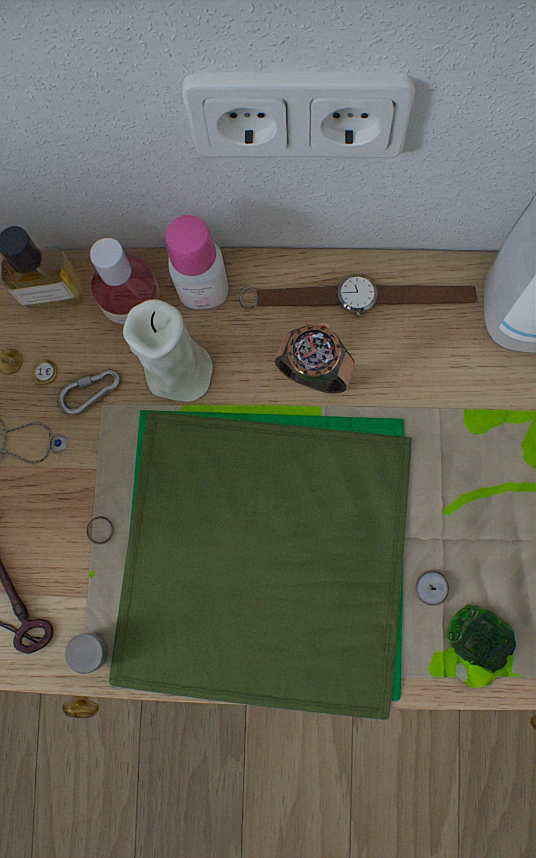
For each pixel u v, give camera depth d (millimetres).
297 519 610
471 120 487
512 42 413
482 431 623
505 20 396
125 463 631
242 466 623
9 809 1270
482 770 1252
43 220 637
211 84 451
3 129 509
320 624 589
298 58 436
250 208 612
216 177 568
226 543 608
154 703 1306
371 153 515
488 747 1260
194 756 1280
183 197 598
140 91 469
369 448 622
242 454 626
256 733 1286
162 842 1247
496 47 418
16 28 412
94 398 640
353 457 621
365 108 463
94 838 1253
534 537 599
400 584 594
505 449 618
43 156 542
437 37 413
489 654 579
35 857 1248
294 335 581
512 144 510
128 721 1300
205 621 594
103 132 513
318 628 589
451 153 525
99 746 1291
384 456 620
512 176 549
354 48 426
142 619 597
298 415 632
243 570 603
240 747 1281
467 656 575
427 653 582
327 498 613
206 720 1295
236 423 632
